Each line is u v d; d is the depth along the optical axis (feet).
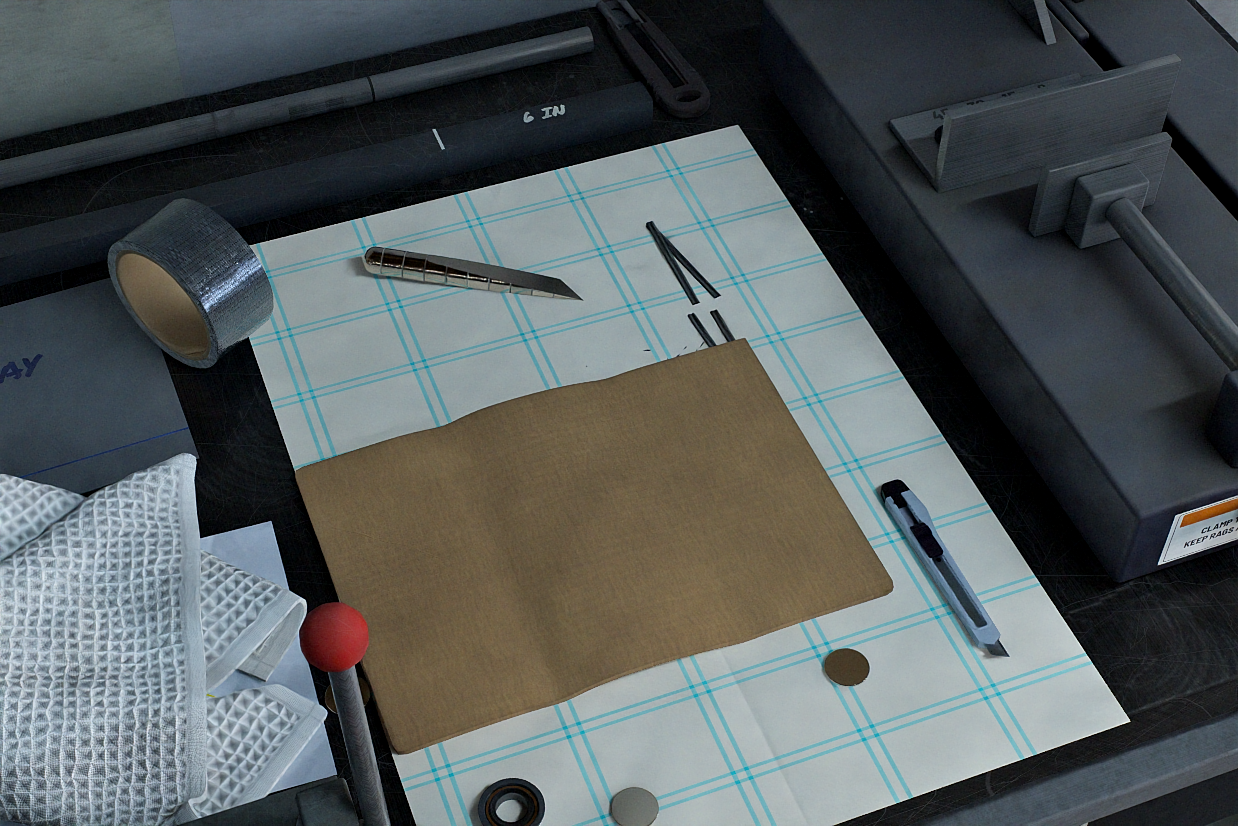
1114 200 3.600
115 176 4.205
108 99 4.337
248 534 3.515
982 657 3.326
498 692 3.250
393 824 3.107
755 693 3.275
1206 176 3.885
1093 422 3.379
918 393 3.760
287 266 4.002
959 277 3.655
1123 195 3.599
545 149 4.244
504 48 4.422
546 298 3.936
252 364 3.814
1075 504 3.444
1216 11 5.523
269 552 3.486
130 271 3.772
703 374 3.762
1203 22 4.185
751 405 3.707
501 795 3.110
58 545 3.368
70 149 4.176
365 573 3.428
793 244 4.048
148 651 3.296
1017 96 3.696
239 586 3.374
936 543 3.461
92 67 4.259
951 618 3.383
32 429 3.691
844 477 3.606
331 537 3.489
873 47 4.123
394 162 4.115
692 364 3.780
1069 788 3.551
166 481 3.546
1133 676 3.304
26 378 3.784
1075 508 3.449
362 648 2.537
